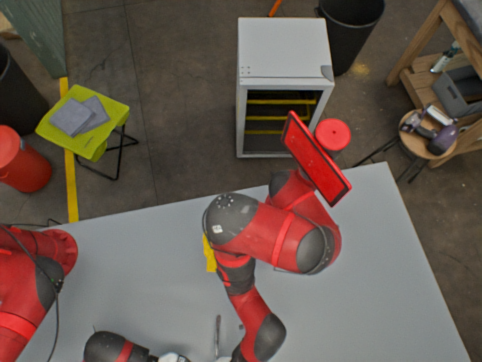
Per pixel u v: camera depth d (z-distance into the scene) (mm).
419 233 2243
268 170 2395
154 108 2573
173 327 1160
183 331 1156
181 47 2805
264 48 1720
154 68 2717
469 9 1794
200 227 1297
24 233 1035
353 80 2713
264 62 1686
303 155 907
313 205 940
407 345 1154
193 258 1252
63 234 1259
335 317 1183
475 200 2341
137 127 2506
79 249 1255
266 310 882
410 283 1233
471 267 2164
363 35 2295
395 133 2533
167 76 2689
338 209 1336
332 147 756
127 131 2492
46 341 1136
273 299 1202
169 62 2743
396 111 2608
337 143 756
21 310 803
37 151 2414
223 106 2592
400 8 3028
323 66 1672
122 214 1310
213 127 2520
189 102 2600
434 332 1171
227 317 1176
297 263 550
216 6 2992
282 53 1710
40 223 2216
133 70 2705
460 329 2023
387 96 2660
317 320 1178
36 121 2407
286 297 1206
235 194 620
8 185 2312
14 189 2302
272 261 574
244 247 589
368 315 1188
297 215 593
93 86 2638
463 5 1808
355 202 1348
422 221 2275
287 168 2404
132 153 2424
